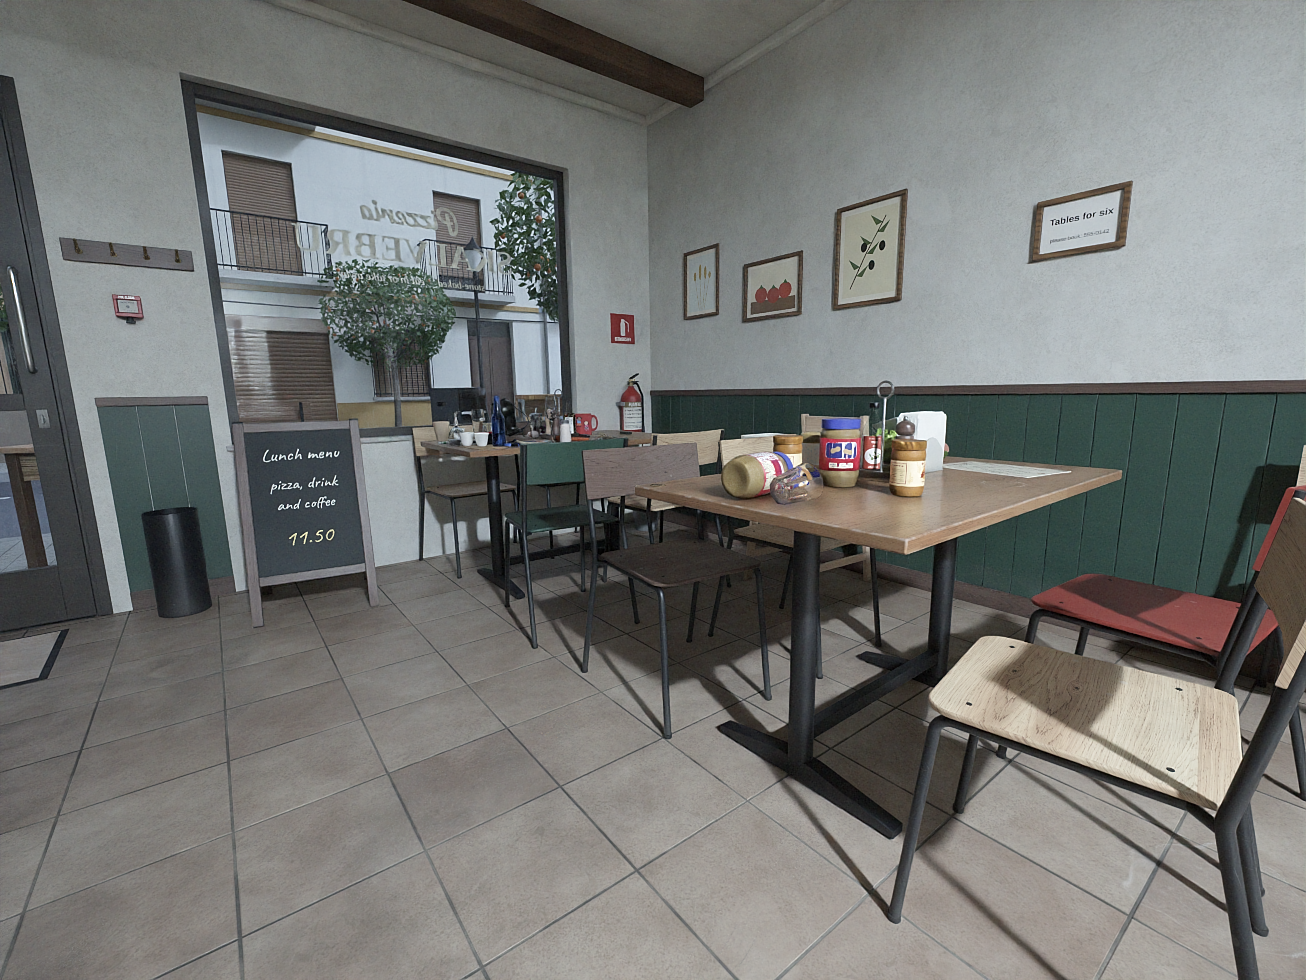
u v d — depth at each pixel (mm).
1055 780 1473
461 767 1557
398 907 1134
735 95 3454
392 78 3123
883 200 2803
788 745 1484
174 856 1268
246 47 2740
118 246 2548
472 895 1159
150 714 1840
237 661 2200
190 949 1054
